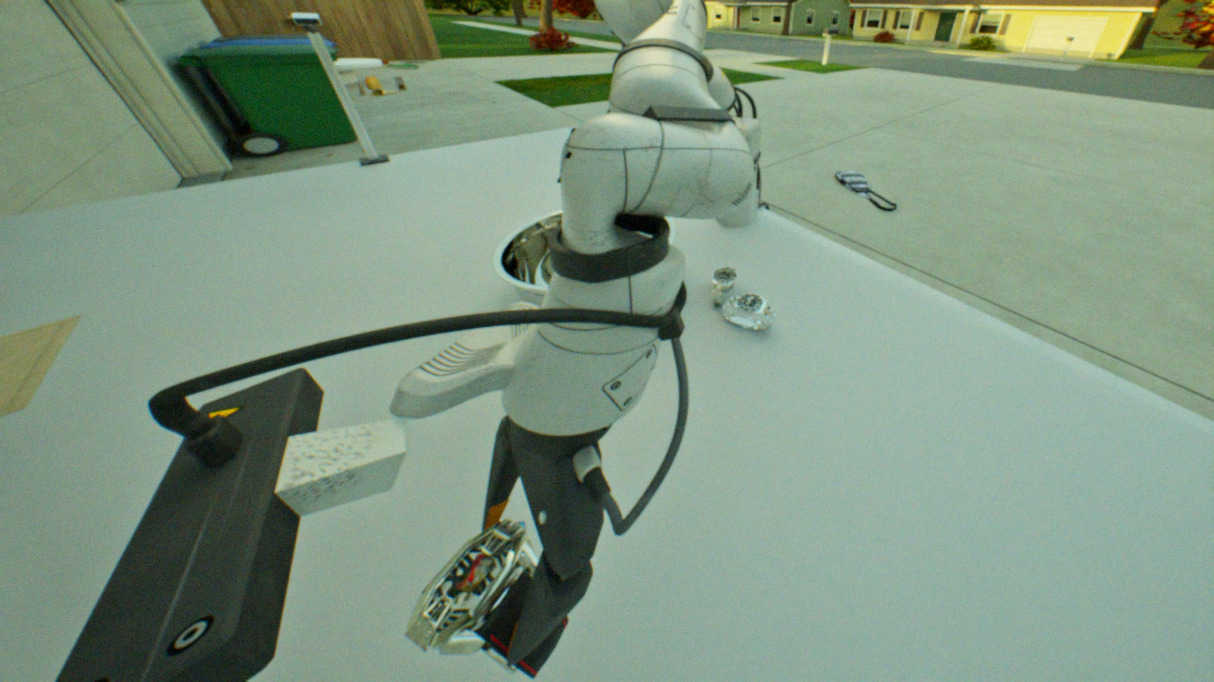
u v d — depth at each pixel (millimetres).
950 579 333
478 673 276
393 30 7694
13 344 512
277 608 116
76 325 546
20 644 280
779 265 746
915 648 296
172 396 129
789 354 550
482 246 765
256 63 2728
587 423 190
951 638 301
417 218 853
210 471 139
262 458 143
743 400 481
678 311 221
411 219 848
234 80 2702
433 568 326
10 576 312
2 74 1531
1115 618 315
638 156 183
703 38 369
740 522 365
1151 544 362
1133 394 514
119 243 726
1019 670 288
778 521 367
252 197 911
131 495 365
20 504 355
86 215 810
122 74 2234
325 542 339
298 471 142
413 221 841
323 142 3154
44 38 1852
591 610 307
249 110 2807
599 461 197
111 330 540
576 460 196
